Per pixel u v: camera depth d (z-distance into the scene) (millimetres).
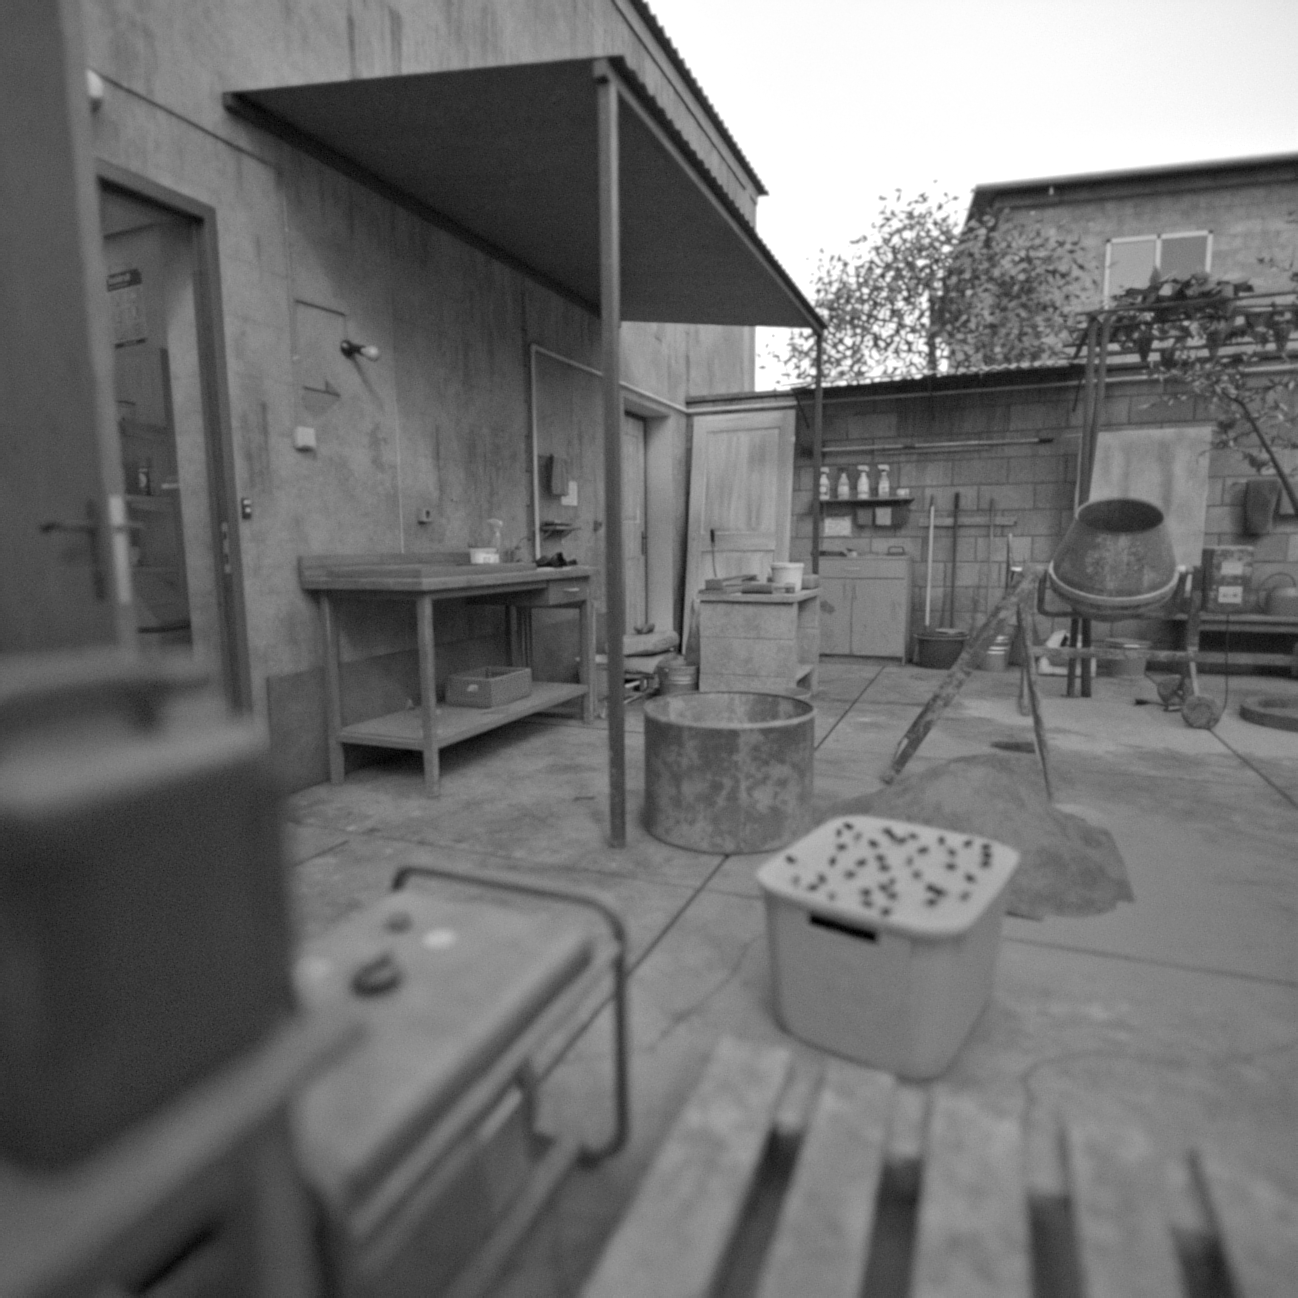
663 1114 1402
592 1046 1595
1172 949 1944
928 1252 955
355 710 3556
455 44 3996
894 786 2720
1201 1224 1013
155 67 2594
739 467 6977
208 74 2769
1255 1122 1362
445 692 3851
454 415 4129
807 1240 974
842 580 6410
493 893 2300
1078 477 5921
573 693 4225
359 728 3400
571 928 1177
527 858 2556
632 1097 1446
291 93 2779
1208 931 2030
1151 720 4392
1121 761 3590
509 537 4654
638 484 6904
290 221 3121
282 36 3043
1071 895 2200
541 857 2563
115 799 466
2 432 1852
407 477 3819
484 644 4452
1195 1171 1099
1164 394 5823
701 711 3070
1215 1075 1484
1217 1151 1105
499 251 4361
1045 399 6114
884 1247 1131
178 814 504
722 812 2543
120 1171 466
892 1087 1254
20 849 431
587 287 4973
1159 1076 1484
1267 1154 1291
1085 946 1965
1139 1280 913
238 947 553
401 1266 796
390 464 3707
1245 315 4813
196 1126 502
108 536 1639
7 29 1623
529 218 3813
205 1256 868
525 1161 1180
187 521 3073
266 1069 557
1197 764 3529
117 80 2476
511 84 2536
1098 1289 903
